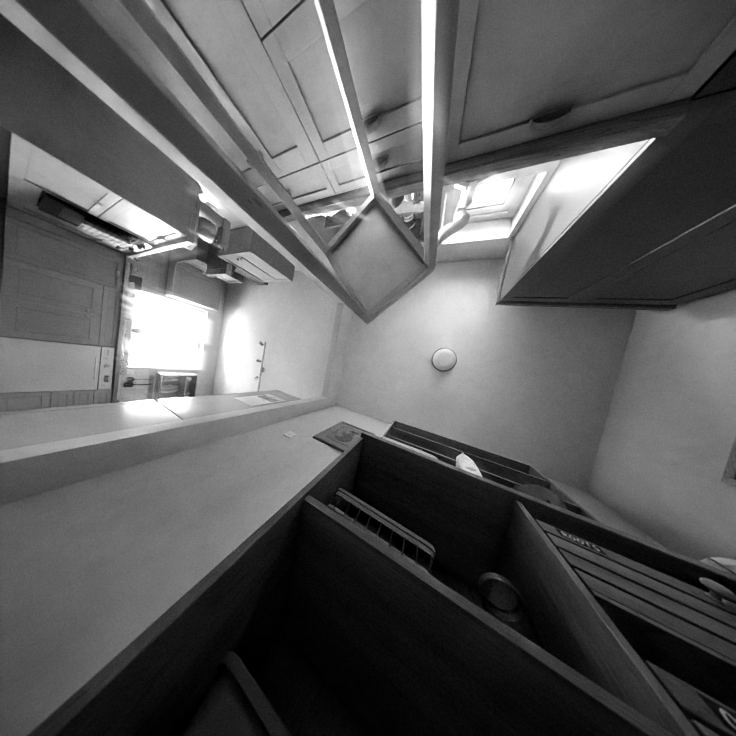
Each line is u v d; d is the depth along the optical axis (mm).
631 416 1279
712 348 973
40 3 114
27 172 1162
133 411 1075
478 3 365
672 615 299
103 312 2230
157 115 163
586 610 294
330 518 361
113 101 612
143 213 1336
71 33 124
